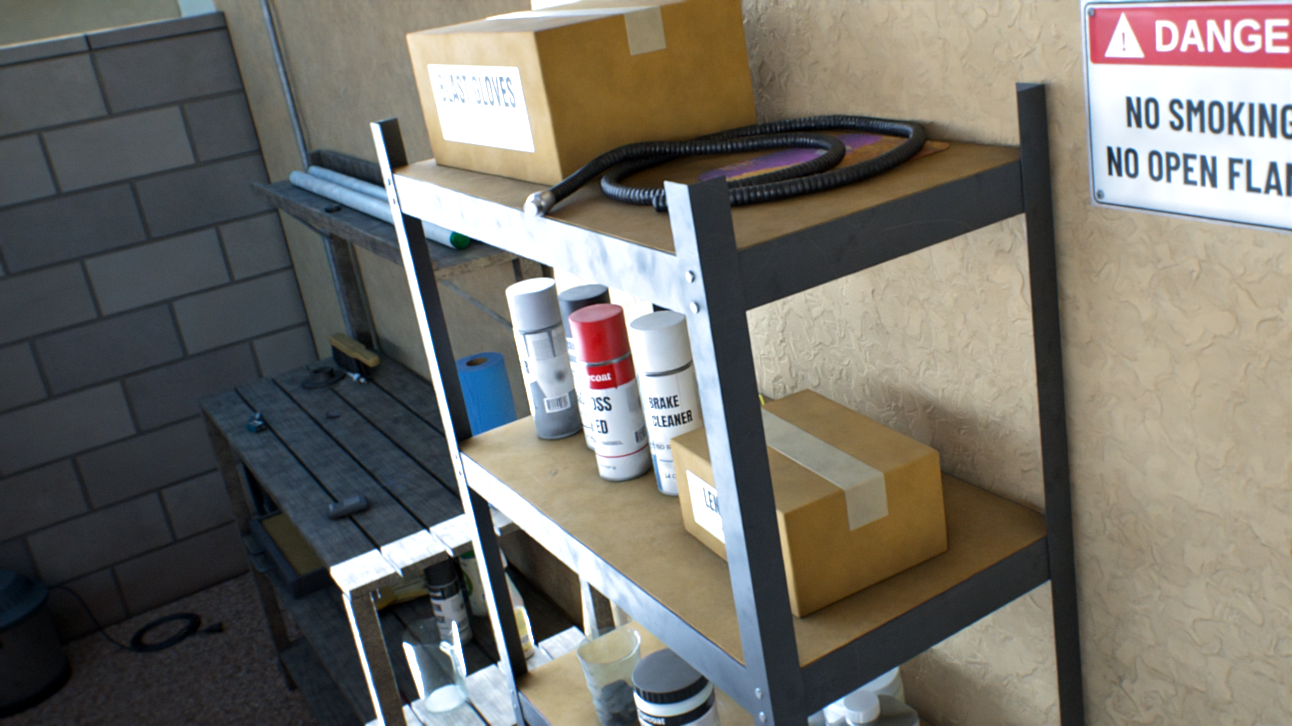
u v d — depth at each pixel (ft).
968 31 3.861
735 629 3.776
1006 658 4.689
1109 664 4.202
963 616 3.874
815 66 4.577
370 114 9.506
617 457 4.862
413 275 5.194
